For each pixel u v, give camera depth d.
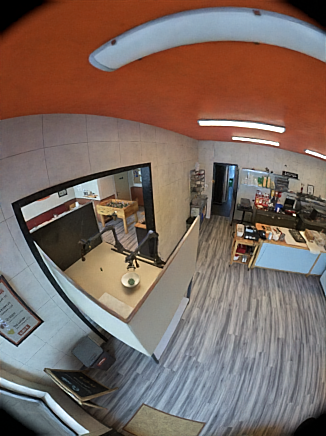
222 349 1.481
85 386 0.648
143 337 0.722
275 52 0.156
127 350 1.551
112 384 0.986
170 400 0.819
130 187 6.565
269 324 1.643
